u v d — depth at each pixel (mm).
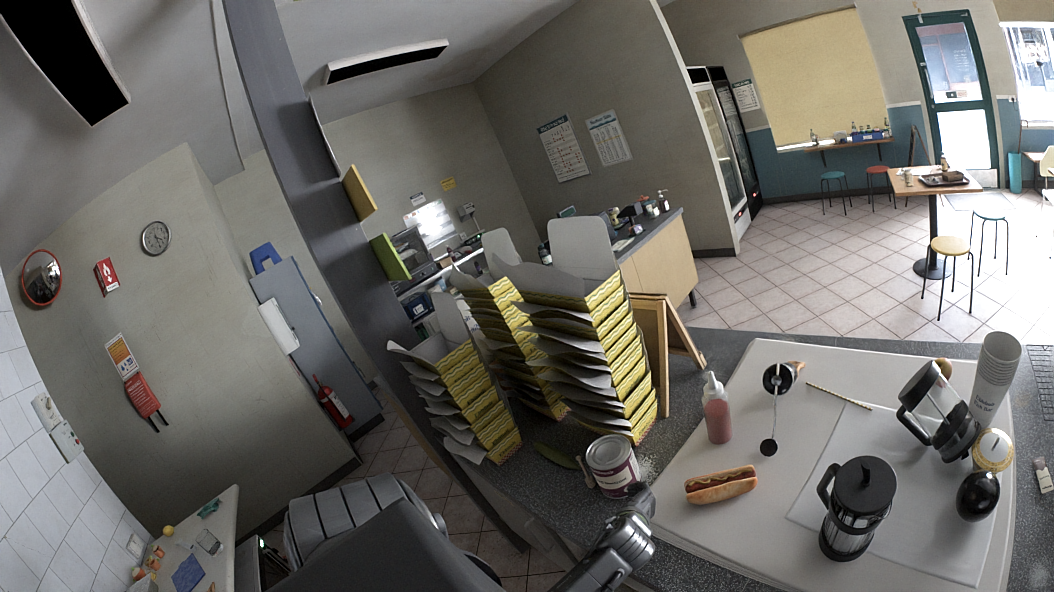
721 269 3370
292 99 915
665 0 3671
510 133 4930
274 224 3372
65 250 1142
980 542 172
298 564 142
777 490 547
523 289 839
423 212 4496
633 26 2917
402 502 132
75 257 1214
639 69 3159
